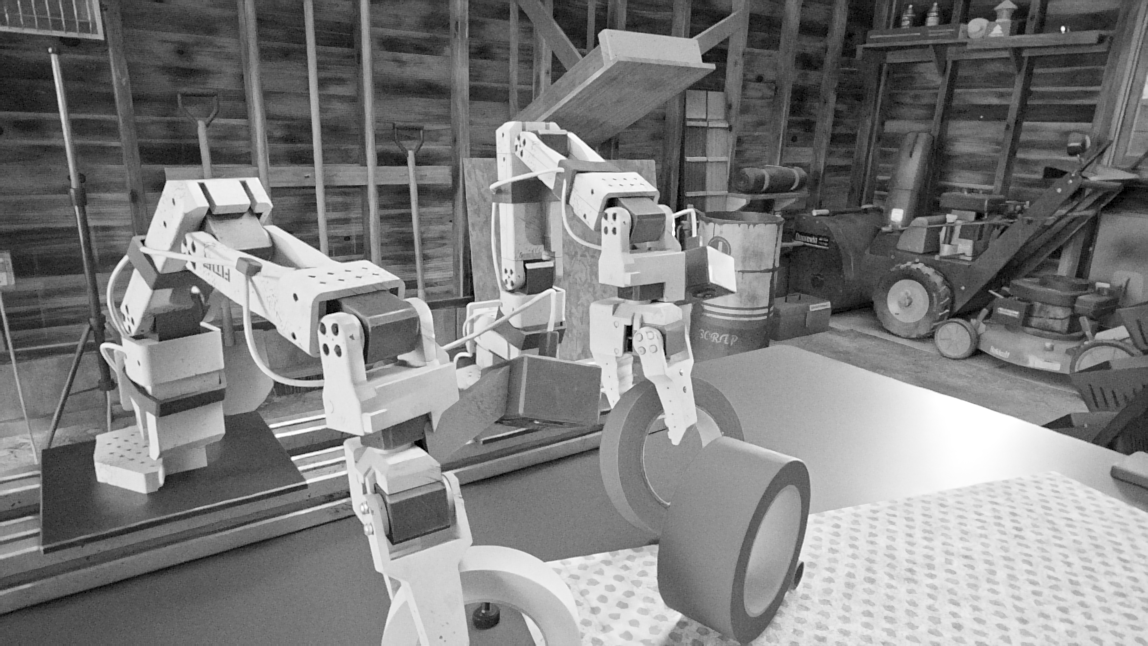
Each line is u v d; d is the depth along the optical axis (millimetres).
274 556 528
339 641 446
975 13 4151
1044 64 3905
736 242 3134
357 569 515
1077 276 3849
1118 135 3611
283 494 532
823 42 4313
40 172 2385
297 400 2801
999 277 3908
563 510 601
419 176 2985
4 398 2405
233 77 2626
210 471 550
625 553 538
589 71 2668
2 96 2289
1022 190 4064
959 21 4145
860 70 4569
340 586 497
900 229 4092
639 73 2655
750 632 437
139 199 2475
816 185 4500
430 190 3150
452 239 3269
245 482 536
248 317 368
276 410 2715
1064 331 3305
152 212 2589
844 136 4638
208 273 399
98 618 461
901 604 493
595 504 612
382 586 498
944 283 3733
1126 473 687
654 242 549
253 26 2472
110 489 521
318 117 2675
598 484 645
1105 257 3493
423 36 2970
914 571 530
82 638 444
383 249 3100
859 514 604
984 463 714
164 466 540
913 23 4236
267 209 440
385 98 2944
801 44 4216
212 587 492
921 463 709
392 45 2912
